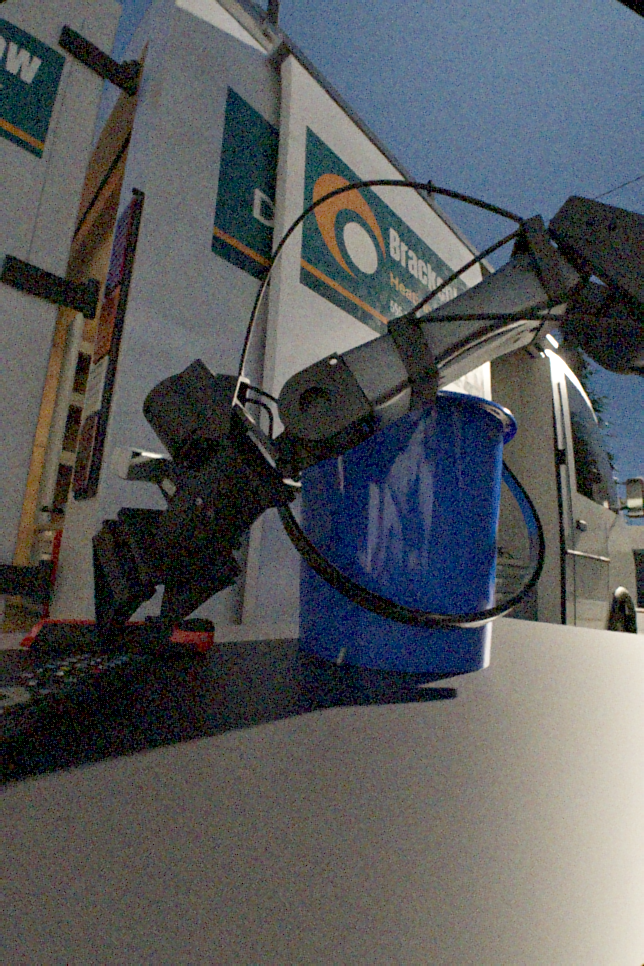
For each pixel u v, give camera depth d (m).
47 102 0.968
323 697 0.303
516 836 0.151
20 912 0.104
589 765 0.214
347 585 0.383
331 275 1.187
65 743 0.200
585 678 0.412
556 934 0.108
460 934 0.107
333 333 1.164
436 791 0.180
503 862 0.137
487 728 0.260
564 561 2.445
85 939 0.098
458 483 0.420
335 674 0.371
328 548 0.442
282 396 0.323
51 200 0.963
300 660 0.417
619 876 0.132
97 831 0.139
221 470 0.318
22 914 0.103
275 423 0.987
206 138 1.035
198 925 0.105
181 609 0.414
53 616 0.887
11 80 0.918
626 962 0.096
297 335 1.067
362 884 0.123
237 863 0.129
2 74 0.906
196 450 0.342
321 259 1.166
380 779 0.188
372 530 0.417
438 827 0.154
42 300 0.937
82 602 0.763
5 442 0.871
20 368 0.899
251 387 0.387
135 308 0.858
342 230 1.250
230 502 0.320
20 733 0.178
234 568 0.398
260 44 1.274
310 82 1.260
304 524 0.488
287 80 1.200
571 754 0.227
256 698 0.290
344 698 0.304
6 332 0.886
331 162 1.259
